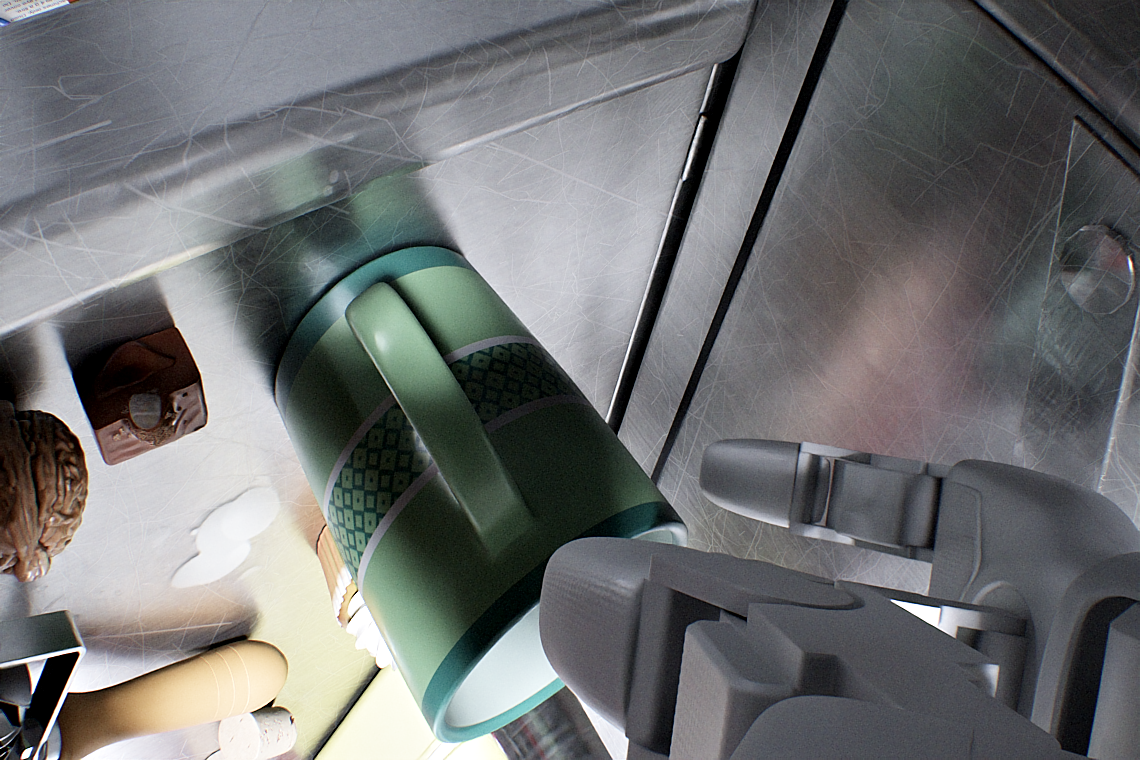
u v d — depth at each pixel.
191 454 0.289
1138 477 0.250
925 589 0.338
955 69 0.257
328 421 0.266
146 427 0.229
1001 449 0.289
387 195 0.269
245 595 0.367
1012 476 0.225
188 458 0.289
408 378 0.216
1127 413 0.247
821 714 0.062
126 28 0.212
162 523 0.302
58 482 0.216
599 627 0.130
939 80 0.263
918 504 0.270
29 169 0.182
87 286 0.193
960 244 0.277
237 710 0.366
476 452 0.217
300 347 0.277
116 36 0.209
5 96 0.192
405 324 0.222
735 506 0.300
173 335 0.246
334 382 0.267
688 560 0.124
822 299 0.333
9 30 0.205
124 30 0.211
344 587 0.357
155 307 0.240
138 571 0.311
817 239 0.326
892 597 0.197
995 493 0.223
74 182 0.182
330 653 0.456
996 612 0.199
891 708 0.063
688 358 0.412
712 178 0.360
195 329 0.255
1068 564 0.188
